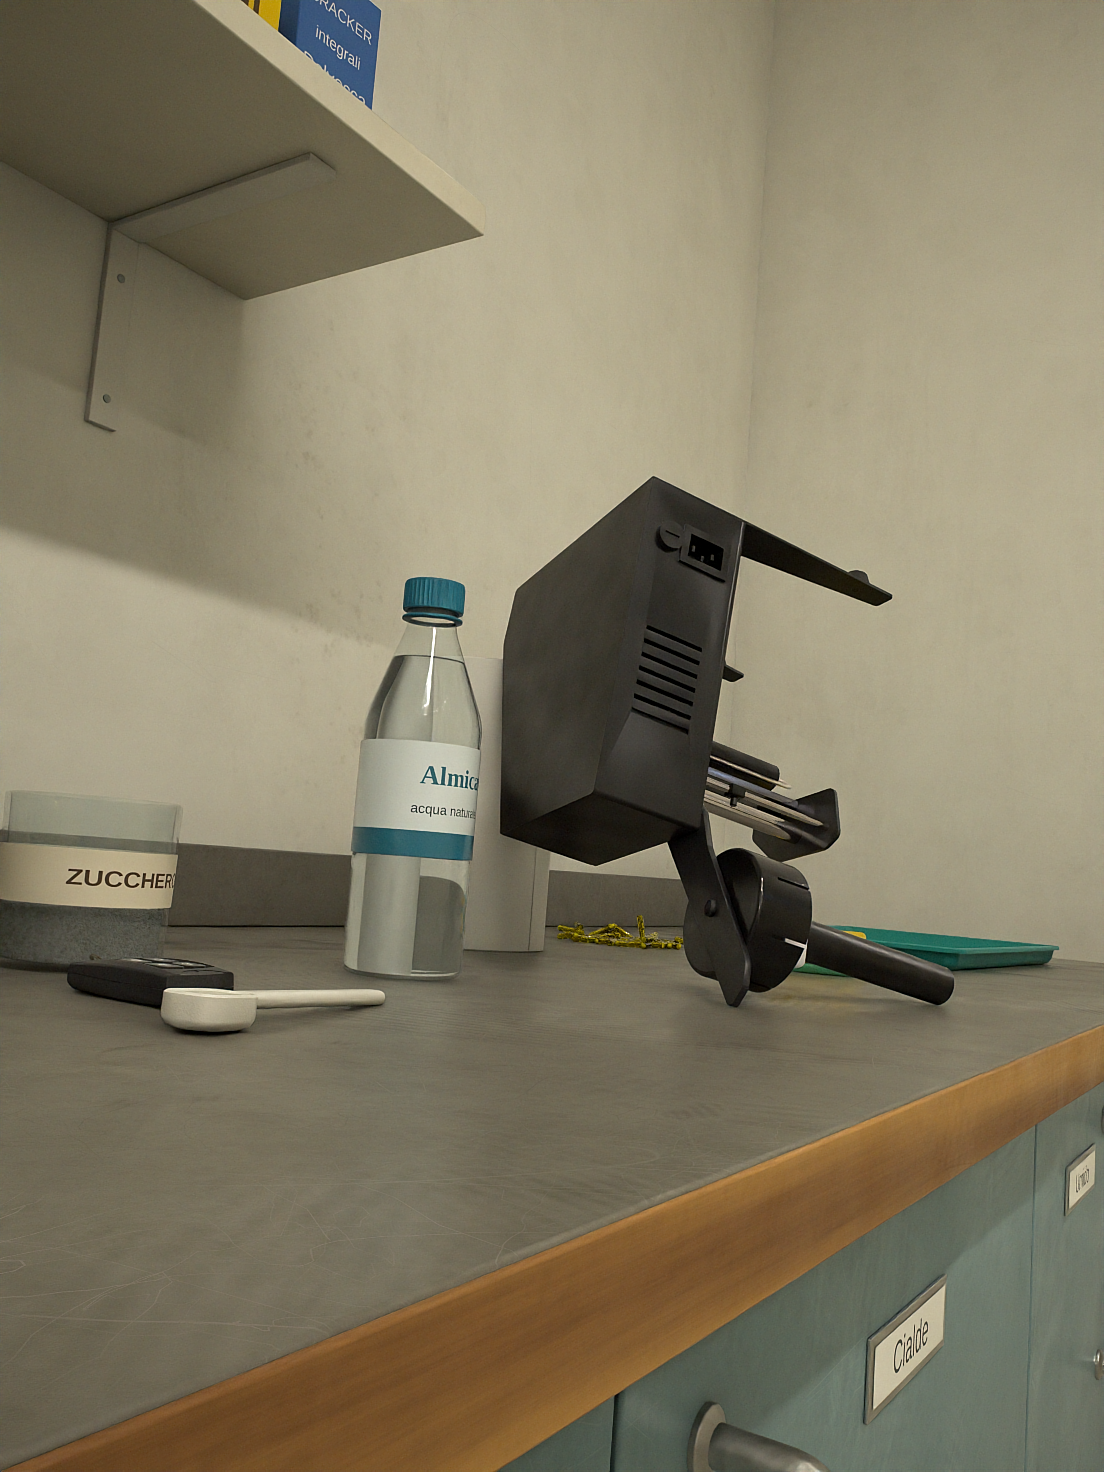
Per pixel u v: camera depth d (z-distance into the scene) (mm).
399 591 1145
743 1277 265
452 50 1209
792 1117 331
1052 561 1553
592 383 1437
